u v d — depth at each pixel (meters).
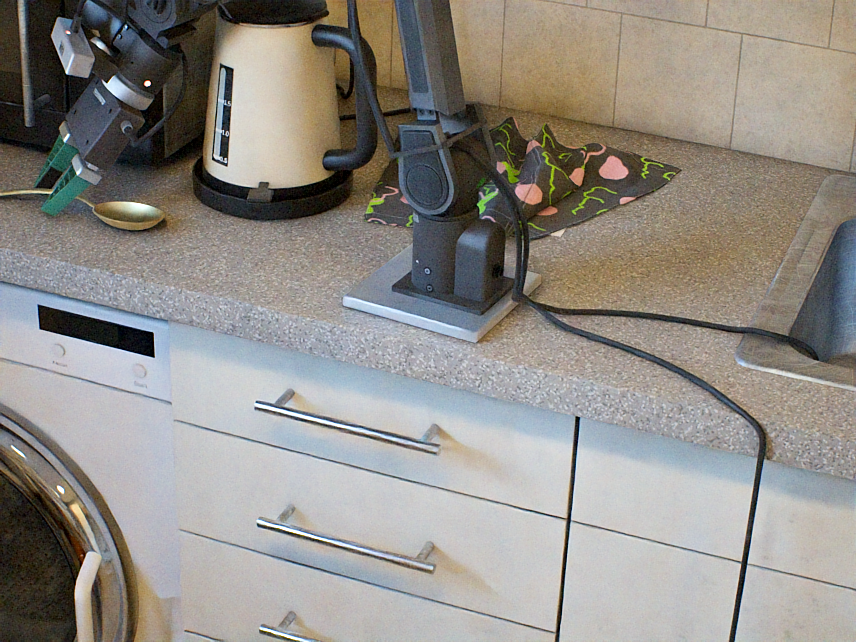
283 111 1.860
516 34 2.166
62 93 1.984
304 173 1.895
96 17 1.827
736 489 1.647
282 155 1.878
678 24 2.079
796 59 2.040
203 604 1.983
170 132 1.999
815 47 2.025
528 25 2.155
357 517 1.839
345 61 2.275
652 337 1.691
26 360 1.960
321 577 1.895
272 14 1.829
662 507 1.688
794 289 1.787
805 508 1.627
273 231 1.872
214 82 1.884
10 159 2.026
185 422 1.880
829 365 1.648
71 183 1.846
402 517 1.815
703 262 1.841
